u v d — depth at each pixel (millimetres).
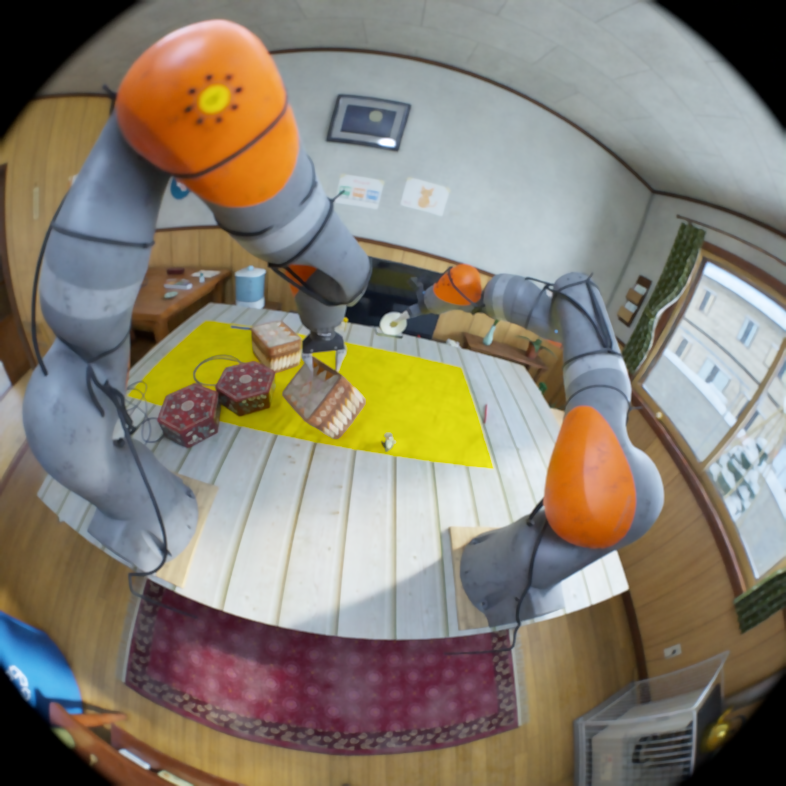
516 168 1230
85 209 77
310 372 697
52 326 103
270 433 729
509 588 429
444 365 1265
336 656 772
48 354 143
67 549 516
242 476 602
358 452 764
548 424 1118
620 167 1032
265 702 523
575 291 440
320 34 484
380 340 1301
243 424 723
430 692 700
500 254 1641
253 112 90
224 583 400
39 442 119
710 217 622
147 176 118
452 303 808
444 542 609
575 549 365
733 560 418
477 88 869
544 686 703
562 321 471
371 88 902
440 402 1036
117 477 252
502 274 650
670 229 1015
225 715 405
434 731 543
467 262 1694
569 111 792
